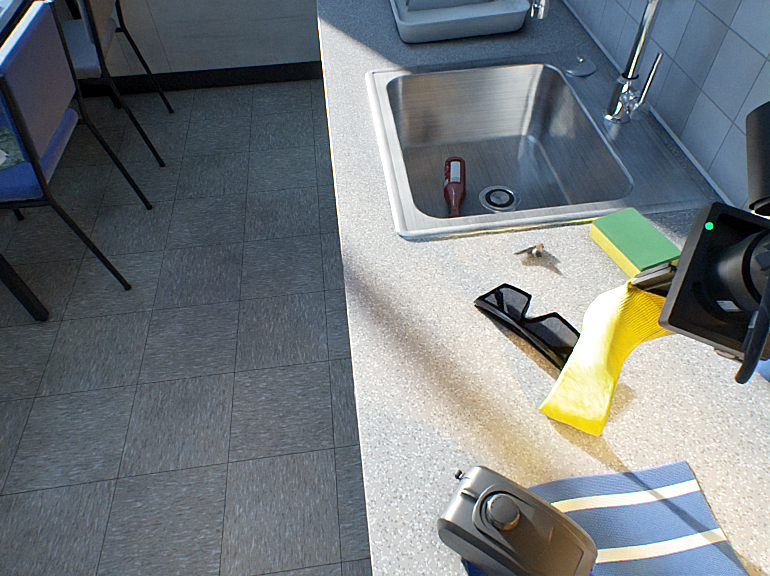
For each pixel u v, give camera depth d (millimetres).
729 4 850
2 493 1552
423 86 1214
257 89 2948
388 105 1117
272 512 1490
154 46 2779
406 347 729
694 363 702
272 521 1475
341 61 1246
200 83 2943
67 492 1546
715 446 630
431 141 1312
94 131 2038
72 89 1868
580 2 1324
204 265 2104
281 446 1612
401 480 613
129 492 1539
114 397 1738
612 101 1033
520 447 634
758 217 411
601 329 563
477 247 848
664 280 469
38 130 1621
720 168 903
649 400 669
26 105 1550
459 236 865
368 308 775
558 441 638
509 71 1215
